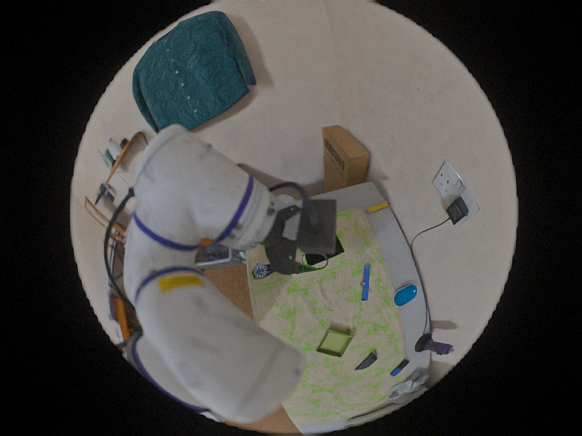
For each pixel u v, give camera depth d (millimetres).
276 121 651
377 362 196
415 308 264
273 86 484
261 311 374
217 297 87
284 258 213
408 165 336
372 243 425
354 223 476
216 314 66
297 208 264
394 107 280
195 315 56
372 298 333
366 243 430
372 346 242
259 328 78
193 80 288
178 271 83
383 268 373
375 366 187
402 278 337
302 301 375
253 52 308
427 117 181
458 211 150
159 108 296
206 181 112
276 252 205
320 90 531
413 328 225
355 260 410
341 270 404
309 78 470
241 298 1045
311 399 140
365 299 333
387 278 352
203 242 628
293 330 327
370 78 293
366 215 483
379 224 454
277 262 206
